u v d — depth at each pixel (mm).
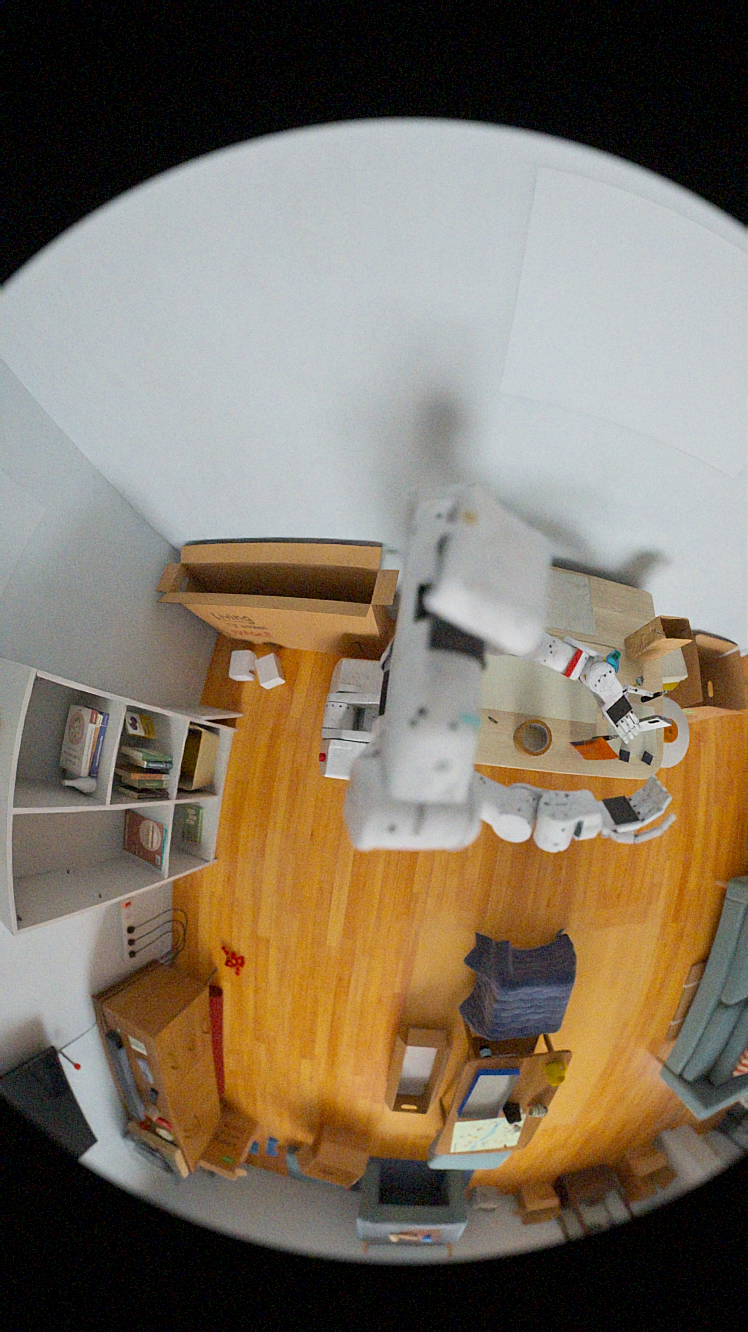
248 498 959
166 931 1312
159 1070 553
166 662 1398
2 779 420
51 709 736
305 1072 1109
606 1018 1159
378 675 1328
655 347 295
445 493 420
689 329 223
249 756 1629
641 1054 1017
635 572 1008
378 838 307
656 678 930
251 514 1047
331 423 662
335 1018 1244
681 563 872
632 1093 888
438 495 423
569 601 994
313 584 1348
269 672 1637
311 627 1418
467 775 329
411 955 1355
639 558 931
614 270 184
